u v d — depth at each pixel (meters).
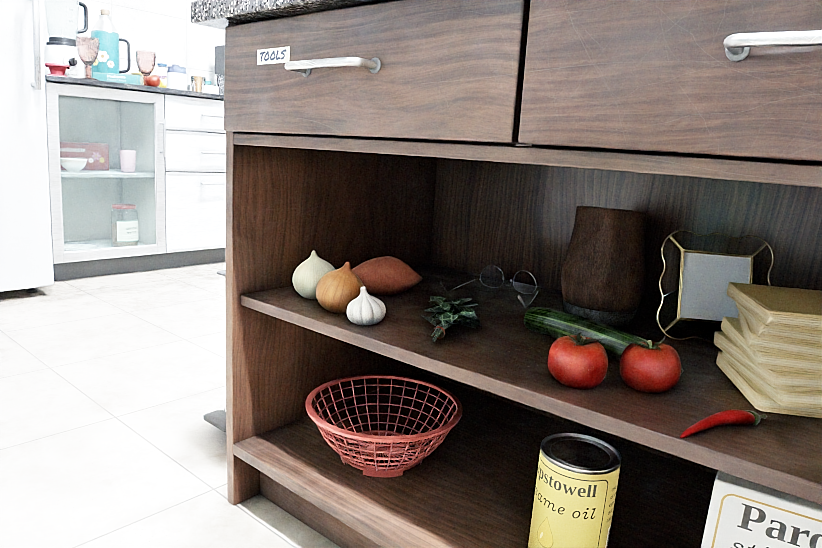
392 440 0.854
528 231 1.173
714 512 0.609
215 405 1.417
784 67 0.426
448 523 0.821
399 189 1.216
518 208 1.181
